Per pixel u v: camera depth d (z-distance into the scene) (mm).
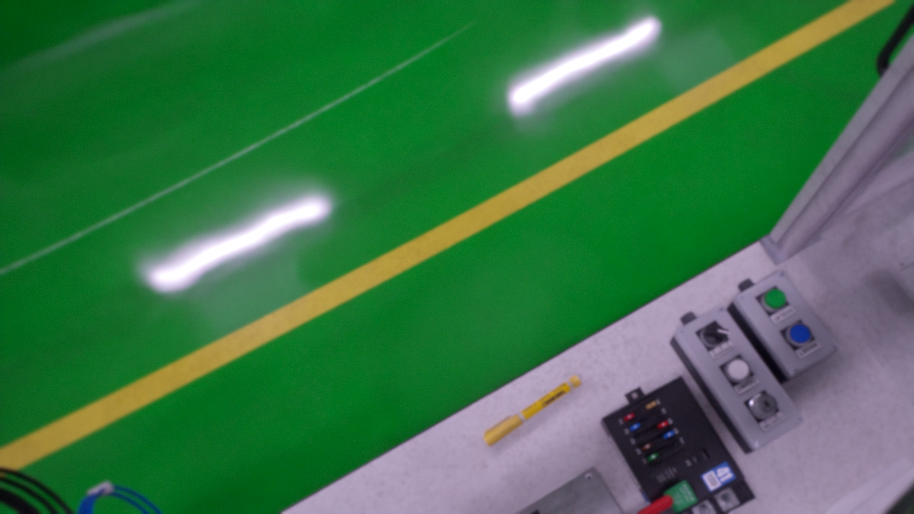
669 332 923
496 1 2218
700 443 858
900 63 614
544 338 1961
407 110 2128
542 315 1977
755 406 827
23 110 2117
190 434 1895
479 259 2017
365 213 2049
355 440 1891
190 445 1888
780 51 2176
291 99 2135
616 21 2202
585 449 885
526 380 907
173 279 1999
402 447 886
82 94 2132
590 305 1984
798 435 891
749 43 2184
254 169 2080
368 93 2141
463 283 1999
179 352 1949
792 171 2083
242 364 1941
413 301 1986
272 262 2012
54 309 1977
